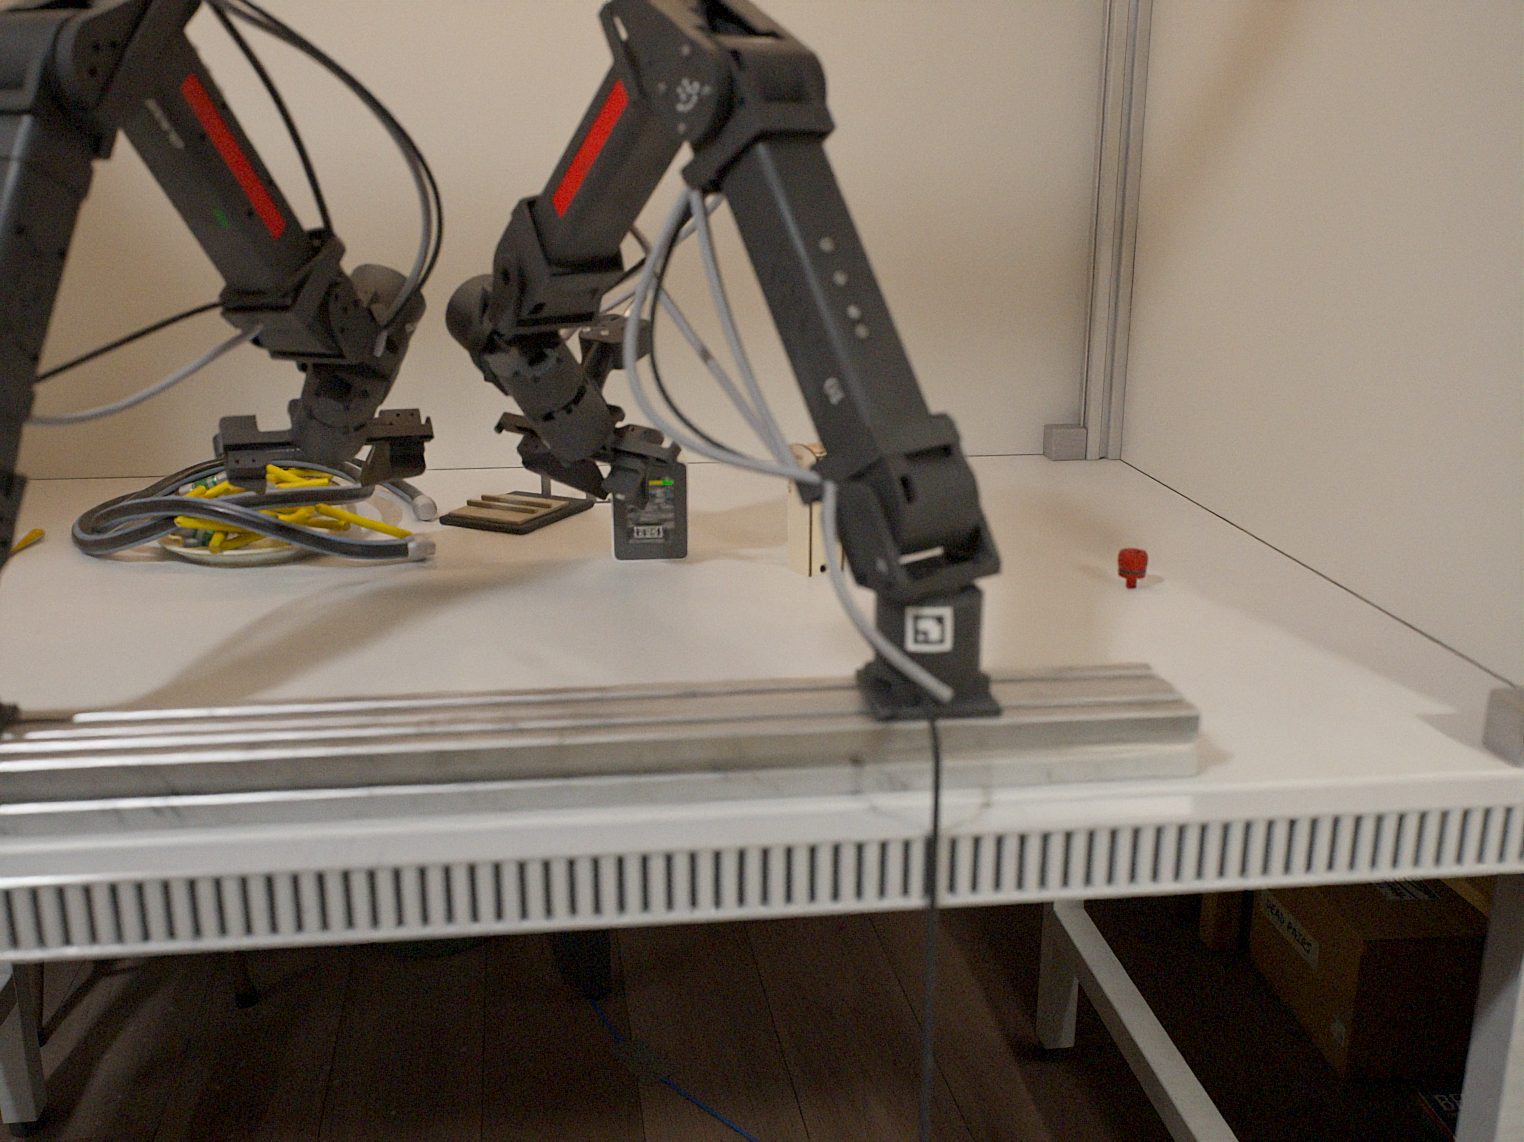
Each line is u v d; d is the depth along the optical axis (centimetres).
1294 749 85.4
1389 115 107.9
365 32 147.1
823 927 217.5
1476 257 98.0
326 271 99.6
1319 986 187.2
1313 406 120.7
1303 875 79.3
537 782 77.3
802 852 75.4
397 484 144.9
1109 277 158.8
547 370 105.6
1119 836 77.4
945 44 153.9
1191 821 77.4
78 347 152.3
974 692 80.7
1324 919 185.4
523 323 104.7
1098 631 106.3
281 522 119.6
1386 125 108.4
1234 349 135.0
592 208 95.8
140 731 77.8
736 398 87.5
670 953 210.6
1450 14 100.0
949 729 79.0
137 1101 177.9
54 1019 194.7
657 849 74.3
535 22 148.7
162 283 151.5
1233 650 102.3
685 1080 181.9
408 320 110.3
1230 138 134.4
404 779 77.0
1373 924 179.3
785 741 78.1
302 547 123.1
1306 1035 190.9
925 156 156.9
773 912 76.1
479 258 154.5
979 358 163.8
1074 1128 172.8
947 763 79.7
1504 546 96.0
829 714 80.6
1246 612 110.6
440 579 119.3
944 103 155.6
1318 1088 180.1
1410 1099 178.0
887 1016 195.2
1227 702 92.7
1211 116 138.3
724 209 156.0
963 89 155.4
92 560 125.0
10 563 124.1
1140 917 220.2
